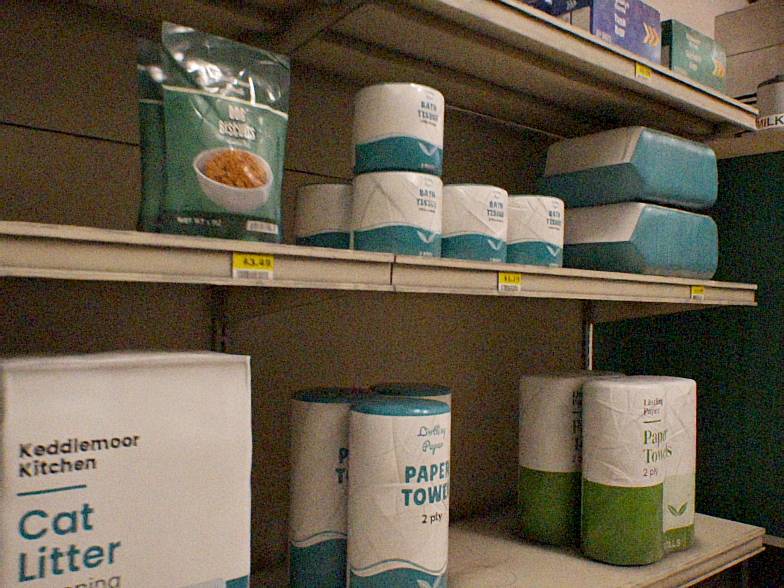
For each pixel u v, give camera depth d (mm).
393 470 830
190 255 642
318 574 928
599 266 1244
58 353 653
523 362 1525
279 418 1134
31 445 575
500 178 1480
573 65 1133
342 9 867
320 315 1186
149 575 632
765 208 1459
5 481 563
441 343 1367
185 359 658
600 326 1728
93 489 602
